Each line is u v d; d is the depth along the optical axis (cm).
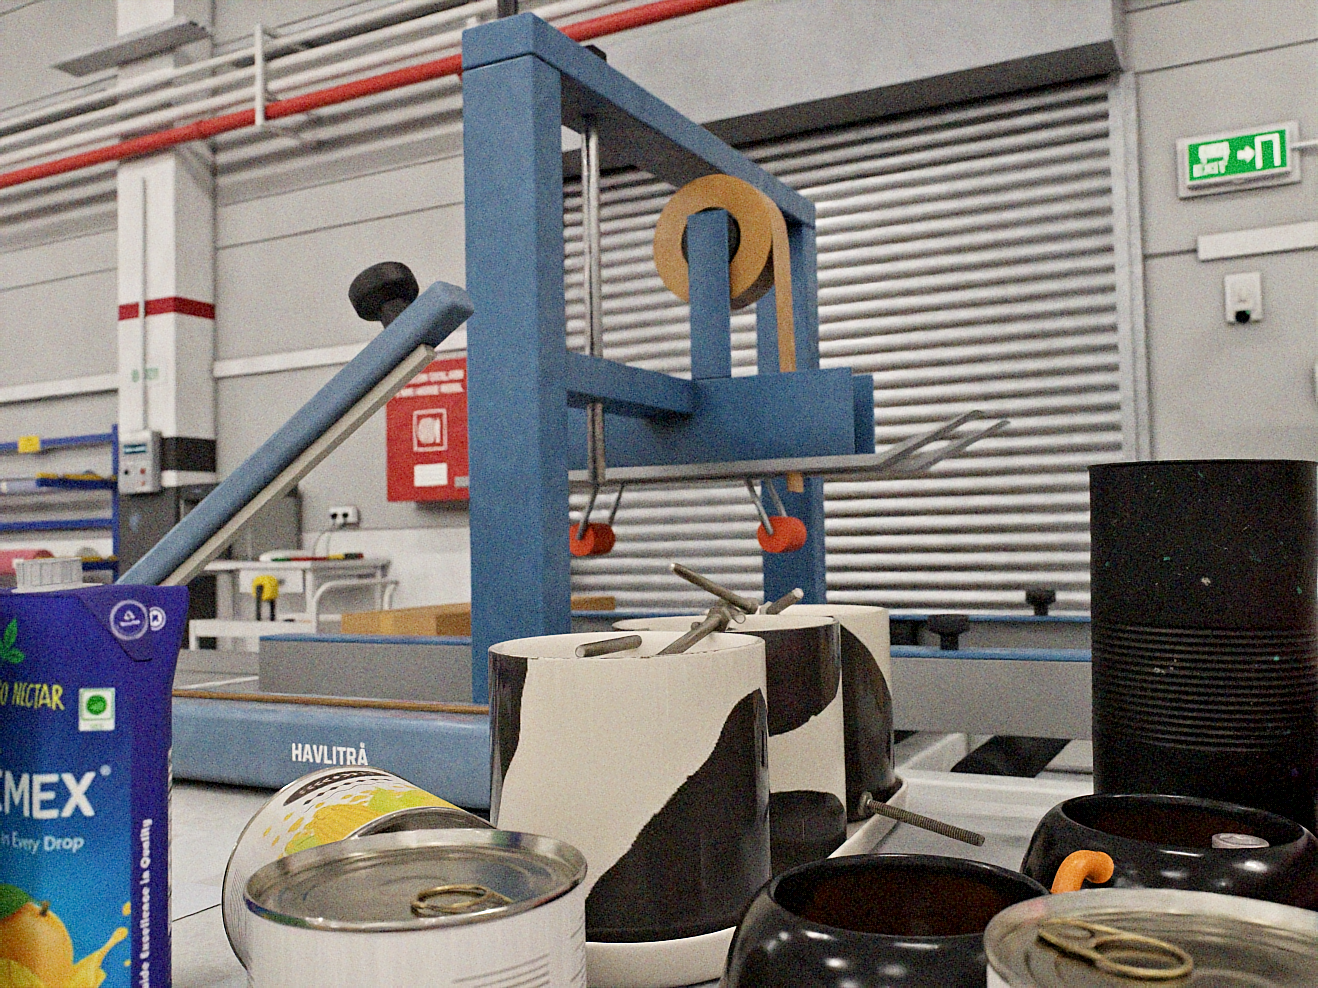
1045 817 44.2
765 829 48.5
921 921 38.9
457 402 600.3
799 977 31.3
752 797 47.4
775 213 133.9
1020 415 488.8
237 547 697.0
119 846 29.1
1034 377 486.8
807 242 167.1
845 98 496.2
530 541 104.9
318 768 78.4
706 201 135.2
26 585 29.7
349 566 626.6
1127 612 54.5
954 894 38.1
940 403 504.9
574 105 119.4
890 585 511.9
